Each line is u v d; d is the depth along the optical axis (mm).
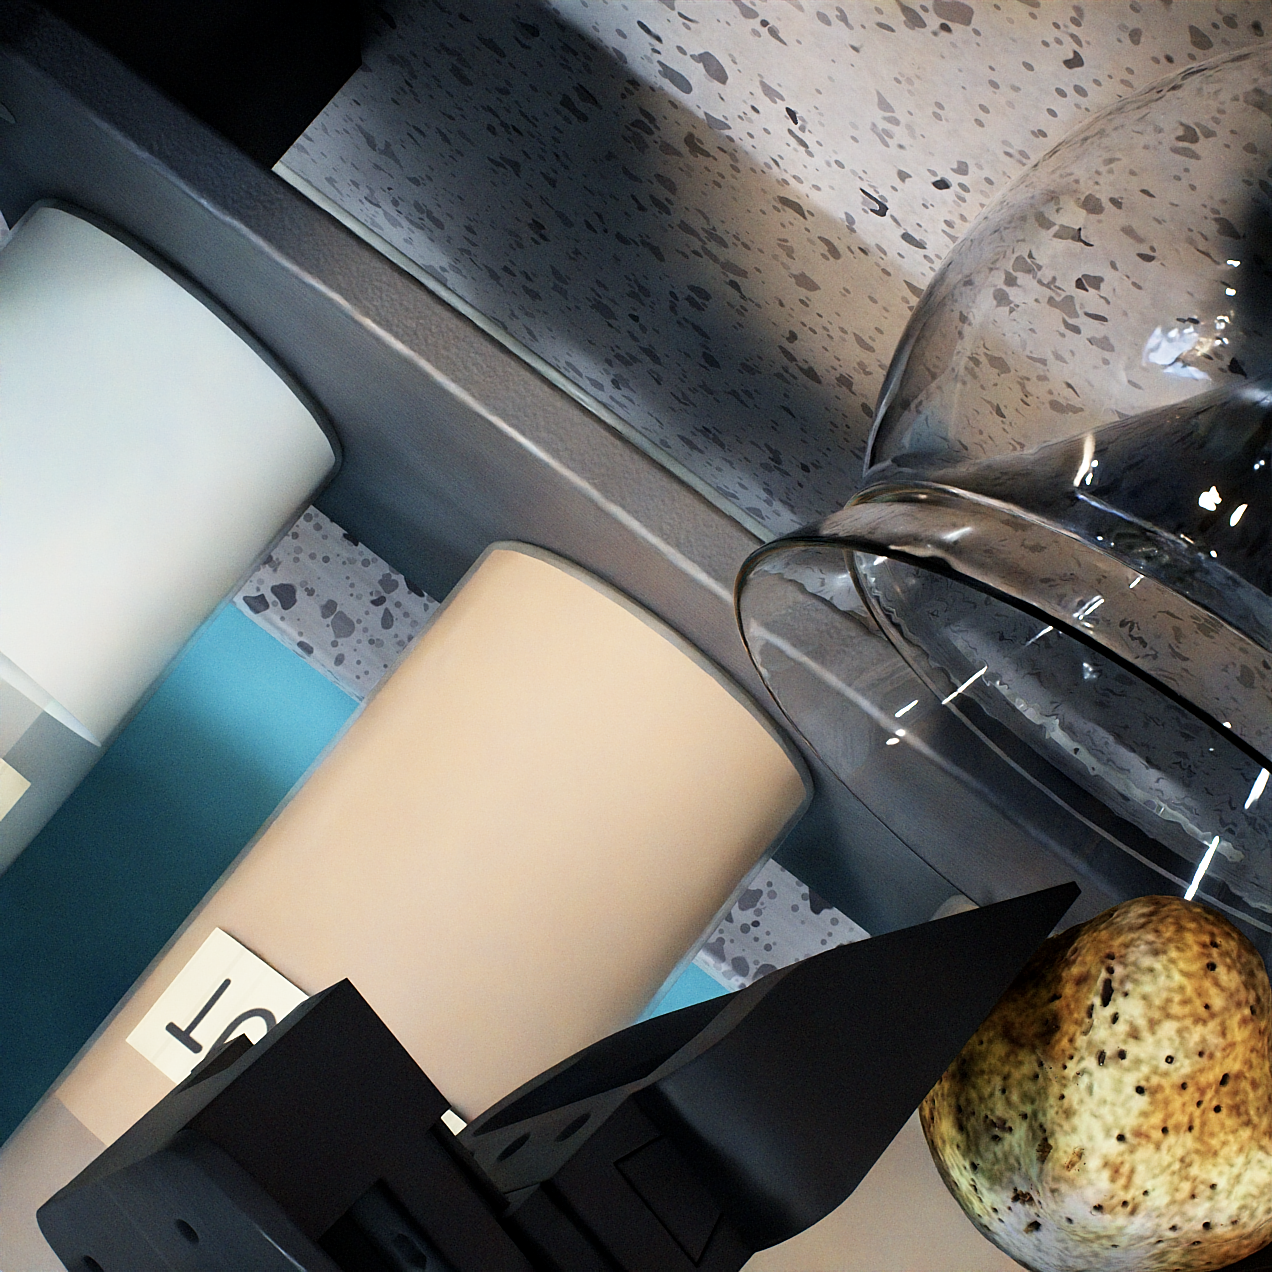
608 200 530
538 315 625
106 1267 230
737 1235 230
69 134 411
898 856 448
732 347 553
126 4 430
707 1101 227
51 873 646
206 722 656
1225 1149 271
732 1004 240
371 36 542
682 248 525
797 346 528
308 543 642
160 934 644
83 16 419
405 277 392
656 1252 225
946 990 257
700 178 488
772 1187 227
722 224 500
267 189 394
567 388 651
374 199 634
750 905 627
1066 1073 272
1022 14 363
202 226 404
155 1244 218
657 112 476
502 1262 219
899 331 486
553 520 412
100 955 643
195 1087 229
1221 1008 269
